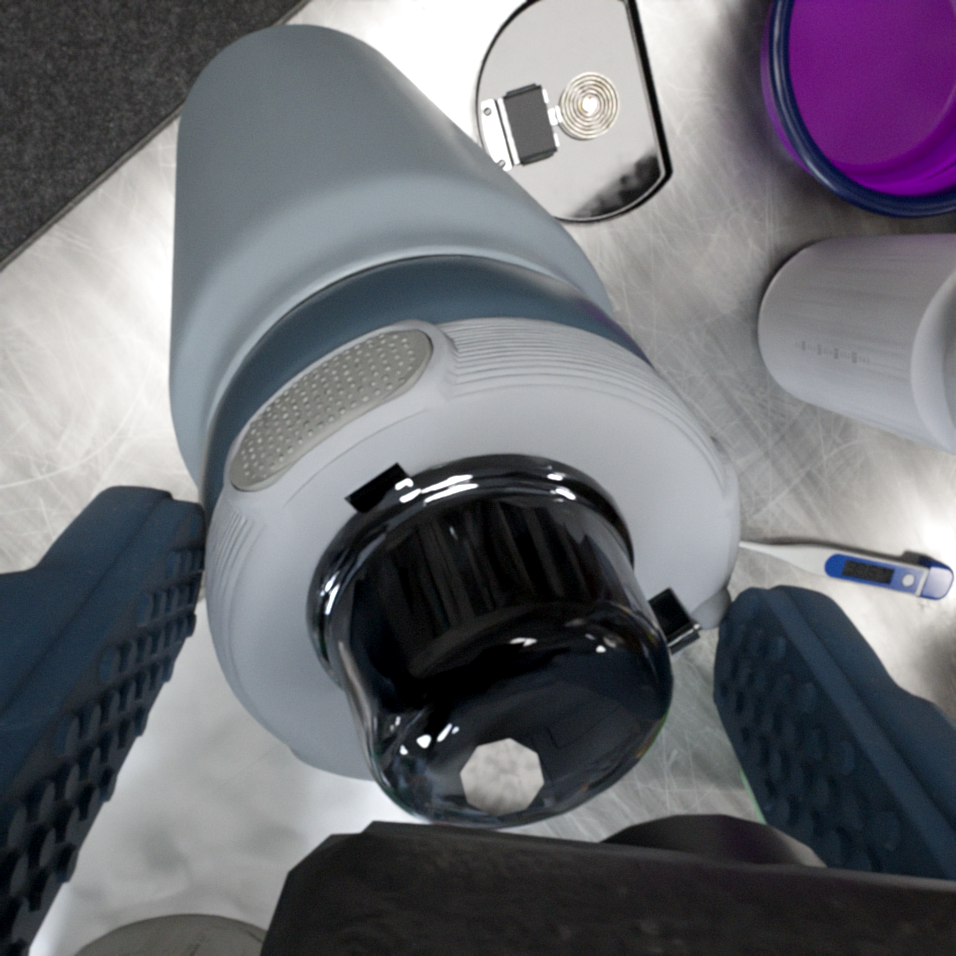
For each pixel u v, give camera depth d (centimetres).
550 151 34.5
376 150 12.4
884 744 7.4
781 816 8.4
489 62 34.1
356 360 8.4
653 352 38.5
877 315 28.7
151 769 38.6
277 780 39.6
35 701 5.9
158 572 8.0
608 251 37.0
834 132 36.6
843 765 7.5
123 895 40.2
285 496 8.1
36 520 36.8
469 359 8.3
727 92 35.9
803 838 7.9
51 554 7.7
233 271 11.4
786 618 9.2
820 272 33.5
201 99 20.0
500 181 12.5
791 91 31.6
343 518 8.4
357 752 10.5
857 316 29.8
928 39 36.1
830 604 9.7
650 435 8.9
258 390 9.4
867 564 41.9
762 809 8.9
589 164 35.5
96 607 7.0
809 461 40.9
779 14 30.8
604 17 33.9
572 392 8.4
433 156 12.5
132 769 38.5
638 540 9.8
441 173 11.8
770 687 9.1
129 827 39.3
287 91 16.2
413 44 33.8
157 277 34.8
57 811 6.2
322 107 14.7
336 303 9.6
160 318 35.2
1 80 106.3
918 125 37.0
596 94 34.2
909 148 37.2
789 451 40.7
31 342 34.8
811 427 40.5
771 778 8.8
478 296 9.4
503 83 34.3
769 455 40.6
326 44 19.9
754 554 41.9
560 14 33.8
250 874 40.8
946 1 35.8
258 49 20.2
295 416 8.3
